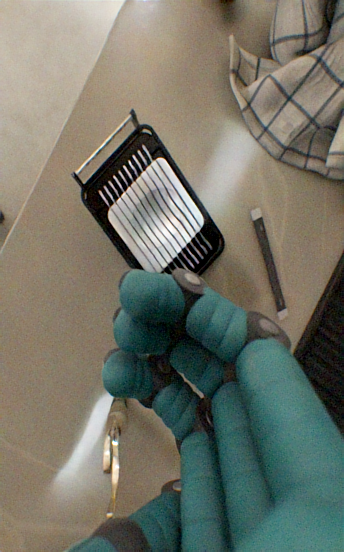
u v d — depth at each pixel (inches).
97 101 9.11
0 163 41.32
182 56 9.35
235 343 2.31
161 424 10.59
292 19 8.42
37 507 10.22
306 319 11.02
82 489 10.40
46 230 9.29
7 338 9.46
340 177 10.31
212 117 9.69
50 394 9.87
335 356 11.01
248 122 9.59
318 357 10.95
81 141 9.16
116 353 2.91
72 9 40.61
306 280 10.85
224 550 1.97
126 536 2.04
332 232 10.80
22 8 39.69
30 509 10.19
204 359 2.76
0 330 9.41
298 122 9.40
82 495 10.43
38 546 10.38
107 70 9.06
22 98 40.86
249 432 2.15
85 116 9.10
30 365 9.67
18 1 39.53
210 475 2.42
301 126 9.43
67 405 10.00
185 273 2.70
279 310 10.62
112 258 9.69
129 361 2.85
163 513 2.47
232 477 2.01
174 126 9.54
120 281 2.45
